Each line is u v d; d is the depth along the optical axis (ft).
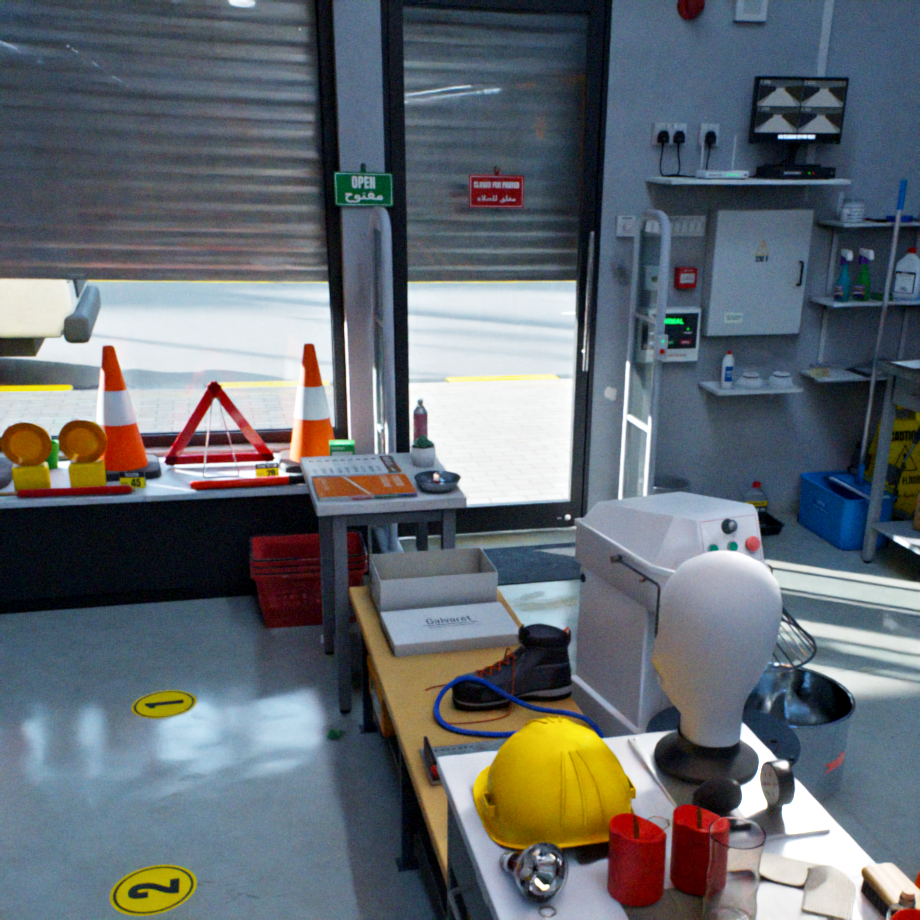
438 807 7.709
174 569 14.695
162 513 14.407
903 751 11.675
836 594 15.702
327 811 10.369
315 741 11.552
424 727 8.745
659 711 10.077
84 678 12.785
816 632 14.455
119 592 14.617
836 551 17.374
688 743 5.957
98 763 11.094
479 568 11.562
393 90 15.168
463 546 17.189
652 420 15.735
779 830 5.518
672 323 17.042
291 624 14.194
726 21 15.977
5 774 10.894
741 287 16.998
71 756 11.210
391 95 15.182
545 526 17.928
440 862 7.224
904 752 11.657
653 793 5.843
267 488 14.670
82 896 9.204
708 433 18.091
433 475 11.908
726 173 15.767
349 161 15.310
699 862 4.999
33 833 10.003
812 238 17.407
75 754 11.247
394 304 16.122
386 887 9.348
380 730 11.791
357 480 11.803
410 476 12.163
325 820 10.234
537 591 15.535
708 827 5.090
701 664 5.658
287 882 9.390
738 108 16.431
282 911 9.047
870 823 10.423
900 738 11.928
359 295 15.938
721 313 17.058
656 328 15.313
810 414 18.449
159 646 13.606
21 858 9.669
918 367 15.451
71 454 14.283
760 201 16.990
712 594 5.551
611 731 10.138
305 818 10.258
